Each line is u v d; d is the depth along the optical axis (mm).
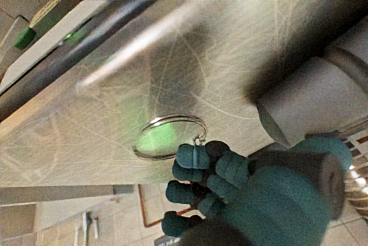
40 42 80
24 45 93
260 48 61
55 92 54
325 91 62
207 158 73
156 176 183
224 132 132
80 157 84
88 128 66
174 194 89
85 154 84
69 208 710
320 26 62
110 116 64
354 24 68
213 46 52
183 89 66
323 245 428
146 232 649
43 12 136
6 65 98
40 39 82
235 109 101
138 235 658
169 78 58
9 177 77
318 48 74
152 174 168
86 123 63
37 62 69
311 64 68
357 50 56
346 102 60
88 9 66
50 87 58
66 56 61
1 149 61
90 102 54
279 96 75
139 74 52
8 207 685
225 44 53
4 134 60
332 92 61
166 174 192
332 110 63
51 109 54
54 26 80
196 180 88
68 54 61
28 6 638
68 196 471
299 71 72
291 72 85
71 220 783
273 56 68
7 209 680
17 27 614
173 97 68
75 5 83
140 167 134
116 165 112
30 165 75
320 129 71
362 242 402
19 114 61
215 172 76
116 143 85
